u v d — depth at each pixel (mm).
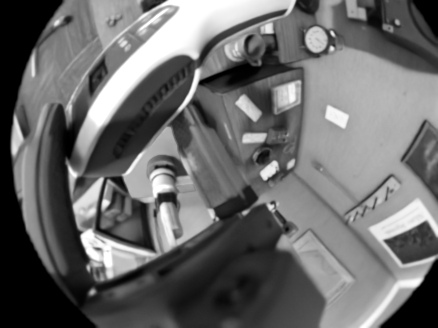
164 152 543
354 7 110
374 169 362
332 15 208
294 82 471
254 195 72
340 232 618
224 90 439
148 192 600
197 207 1068
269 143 588
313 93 531
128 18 140
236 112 445
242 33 71
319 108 546
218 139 83
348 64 294
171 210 361
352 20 162
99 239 342
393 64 130
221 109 499
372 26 115
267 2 52
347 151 493
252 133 524
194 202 1110
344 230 614
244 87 405
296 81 477
